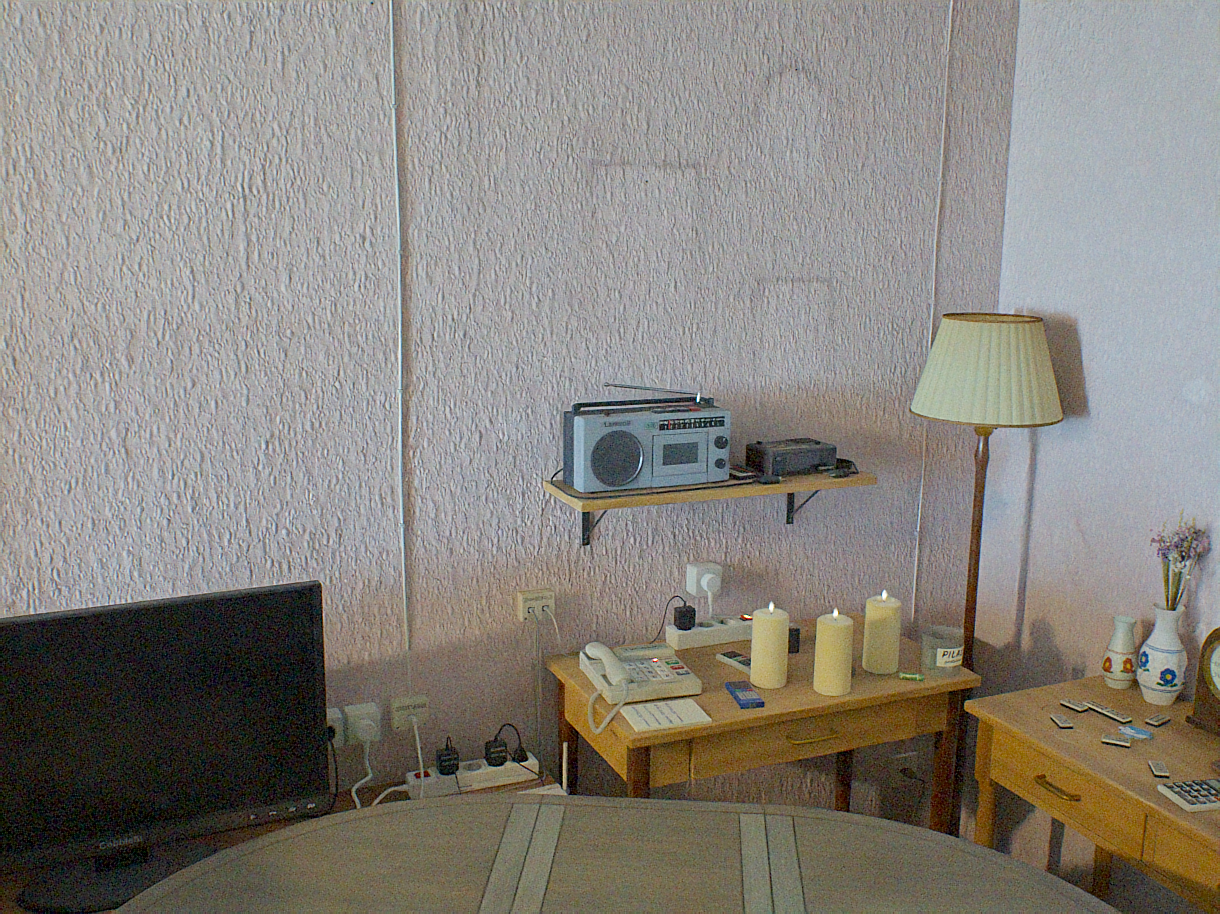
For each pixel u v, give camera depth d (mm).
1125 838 2128
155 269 2174
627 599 2691
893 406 2884
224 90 2164
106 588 2242
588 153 2461
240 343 2257
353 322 2335
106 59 2079
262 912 1614
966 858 1775
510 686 2615
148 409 2214
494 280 2432
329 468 2369
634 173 2509
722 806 1923
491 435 2491
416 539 2468
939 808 2597
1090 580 2739
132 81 2102
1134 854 2111
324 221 2277
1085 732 2327
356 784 2382
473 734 2601
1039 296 2825
